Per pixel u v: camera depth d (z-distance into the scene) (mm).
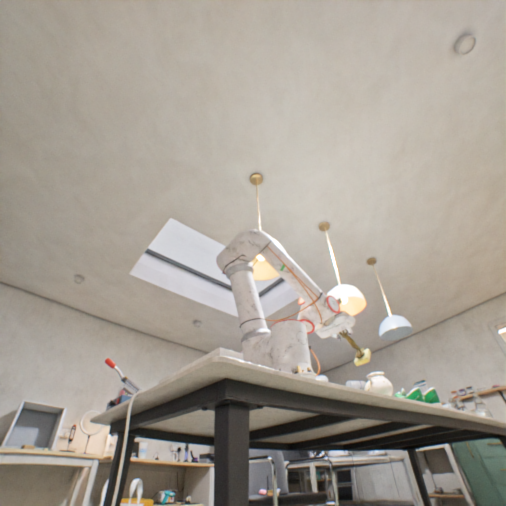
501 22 1422
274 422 1035
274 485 1448
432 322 4190
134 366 3778
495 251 2933
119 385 3505
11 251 2760
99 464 2792
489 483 2680
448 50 1512
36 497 2438
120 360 3694
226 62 1581
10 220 2436
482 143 1960
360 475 4124
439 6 1364
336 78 1654
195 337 4260
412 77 1630
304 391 711
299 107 1801
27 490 2426
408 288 3431
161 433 1184
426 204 2422
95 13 1357
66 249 2763
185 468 3334
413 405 964
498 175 2175
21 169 2044
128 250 2800
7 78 1565
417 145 1991
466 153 2027
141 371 3804
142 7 1348
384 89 1694
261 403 627
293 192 2329
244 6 1364
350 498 3956
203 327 4020
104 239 2673
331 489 4369
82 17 1366
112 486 922
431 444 2220
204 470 3056
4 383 2711
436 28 1433
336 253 2901
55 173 2094
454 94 1699
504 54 1530
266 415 927
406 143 1982
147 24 1407
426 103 1751
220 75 1638
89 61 1526
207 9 1369
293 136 1960
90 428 3013
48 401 2885
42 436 2635
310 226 2616
